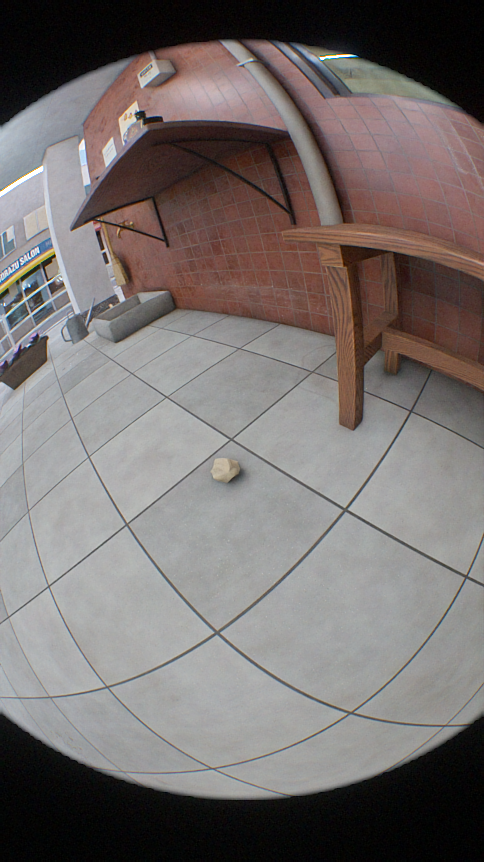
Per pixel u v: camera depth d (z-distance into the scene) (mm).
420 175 253
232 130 312
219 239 952
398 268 495
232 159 582
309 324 940
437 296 504
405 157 230
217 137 355
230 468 530
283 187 582
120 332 1379
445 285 461
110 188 532
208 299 1285
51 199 1159
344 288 383
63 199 1271
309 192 552
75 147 772
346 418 568
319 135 329
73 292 1952
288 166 506
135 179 556
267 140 422
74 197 1350
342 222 533
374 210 464
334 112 196
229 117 374
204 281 1212
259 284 985
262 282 967
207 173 697
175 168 591
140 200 948
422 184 277
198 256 1115
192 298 1379
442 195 256
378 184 382
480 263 157
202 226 955
